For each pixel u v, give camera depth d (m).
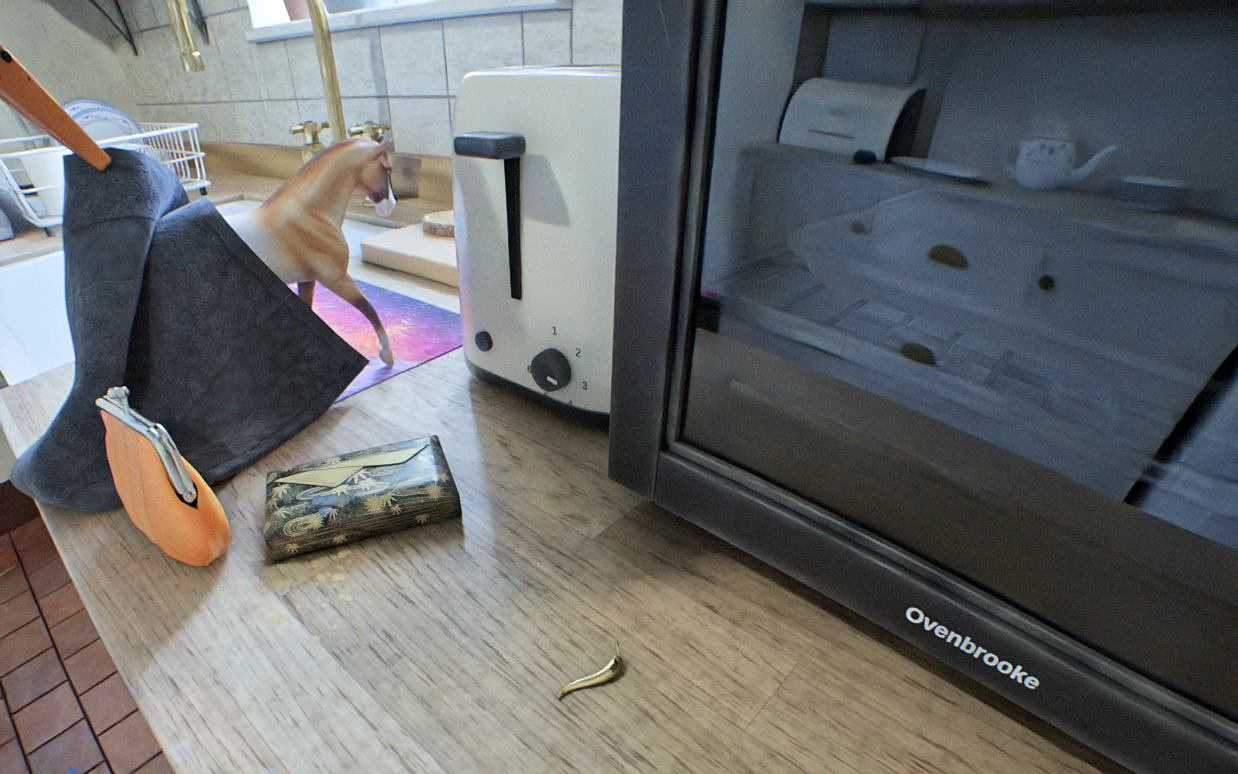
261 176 1.147
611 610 0.272
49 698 1.294
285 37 0.891
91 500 0.323
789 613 0.270
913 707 0.233
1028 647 0.192
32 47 1.295
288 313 0.370
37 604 1.526
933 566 0.212
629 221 0.217
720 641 0.259
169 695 0.238
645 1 0.165
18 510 1.745
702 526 0.276
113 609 0.272
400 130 0.860
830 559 0.236
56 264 0.837
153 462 0.255
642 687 0.243
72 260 0.292
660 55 0.173
